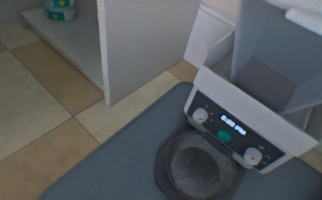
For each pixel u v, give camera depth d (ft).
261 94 1.037
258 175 1.450
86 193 1.161
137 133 1.479
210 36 1.843
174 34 1.684
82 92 1.641
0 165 1.181
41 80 1.639
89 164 1.269
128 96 1.708
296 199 1.388
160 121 1.588
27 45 1.869
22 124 1.368
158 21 1.385
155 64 1.748
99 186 1.198
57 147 1.313
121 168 1.292
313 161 1.645
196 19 1.847
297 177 1.502
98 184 1.204
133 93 1.741
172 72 2.021
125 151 1.371
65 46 1.673
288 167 1.544
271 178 1.454
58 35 1.748
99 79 1.509
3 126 1.334
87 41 1.771
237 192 1.338
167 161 1.212
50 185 1.139
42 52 1.848
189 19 1.730
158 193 1.237
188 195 1.110
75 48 1.681
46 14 1.834
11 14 2.038
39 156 1.256
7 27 1.977
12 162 1.204
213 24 1.748
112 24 1.069
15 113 1.410
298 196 1.405
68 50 1.649
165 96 1.769
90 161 1.282
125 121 1.542
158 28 1.439
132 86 1.665
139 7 1.152
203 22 1.816
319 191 1.462
